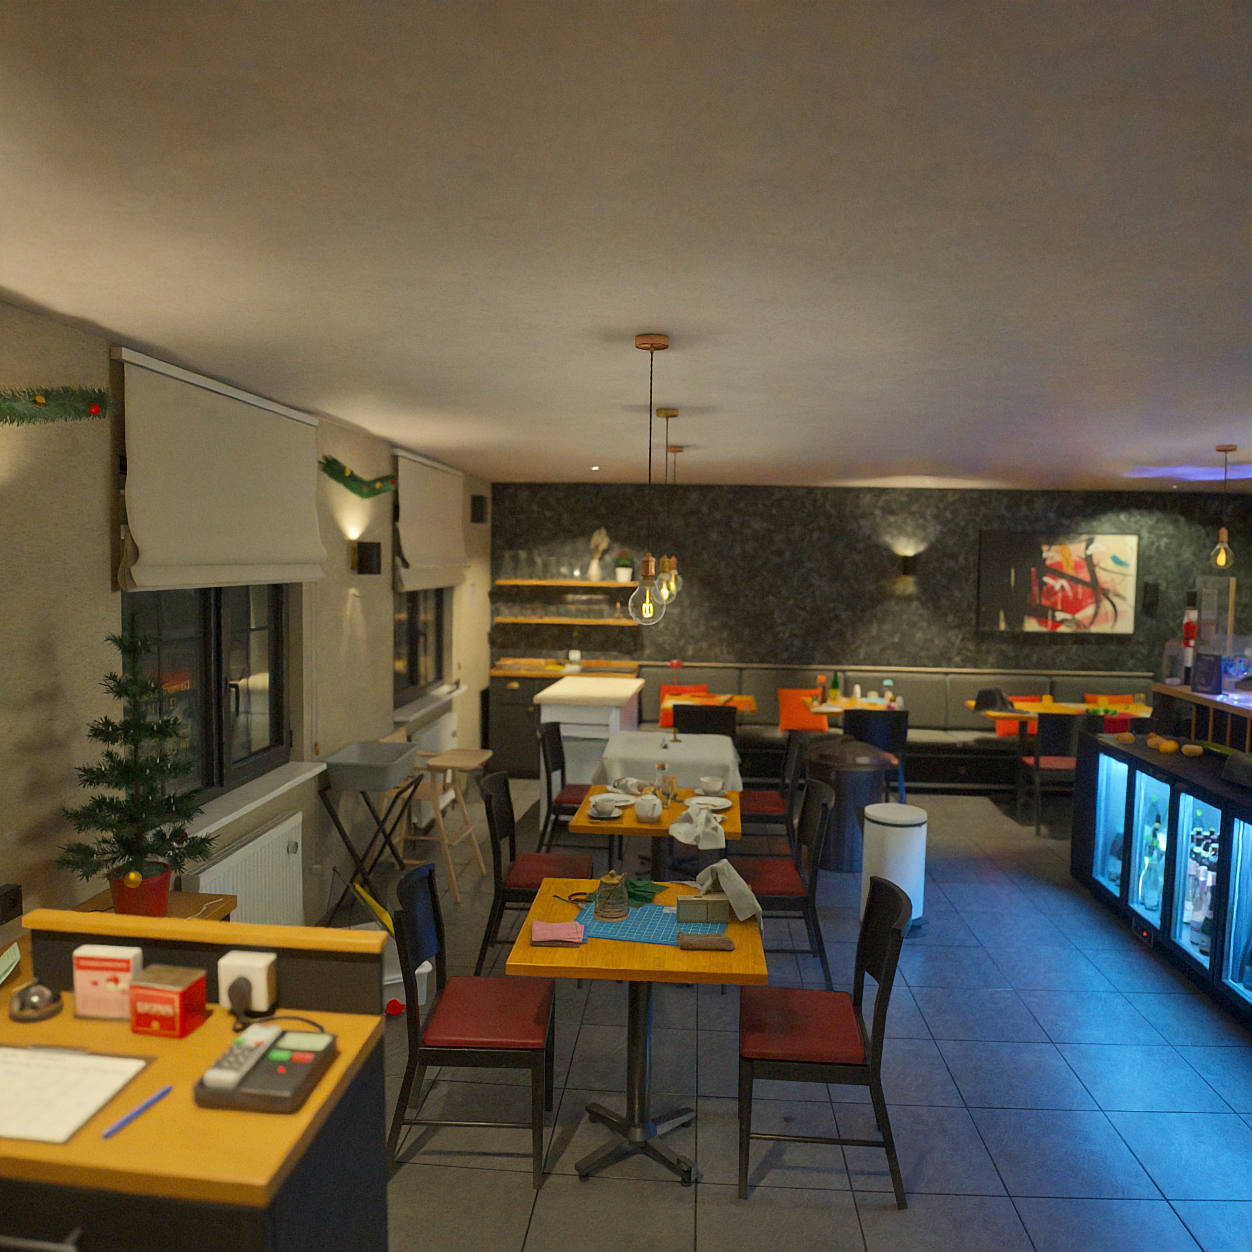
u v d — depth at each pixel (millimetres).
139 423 2927
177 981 1520
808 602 8069
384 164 1545
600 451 5744
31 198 1676
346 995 1610
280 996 1620
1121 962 4346
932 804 7266
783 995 2998
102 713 2854
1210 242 1813
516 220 1806
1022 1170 2817
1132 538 7797
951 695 7857
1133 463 5761
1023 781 6849
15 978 2238
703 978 2514
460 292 2312
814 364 3096
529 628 8266
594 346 2892
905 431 4621
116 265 2088
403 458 5613
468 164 1544
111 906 2732
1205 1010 3852
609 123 1389
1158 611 7848
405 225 1838
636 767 5217
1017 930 4744
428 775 6109
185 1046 1486
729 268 2088
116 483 2901
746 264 2057
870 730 6473
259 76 1248
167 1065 1426
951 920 4881
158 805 2670
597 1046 3565
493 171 1572
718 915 2854
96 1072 1390
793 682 7947
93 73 1230
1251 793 3902
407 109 1348
